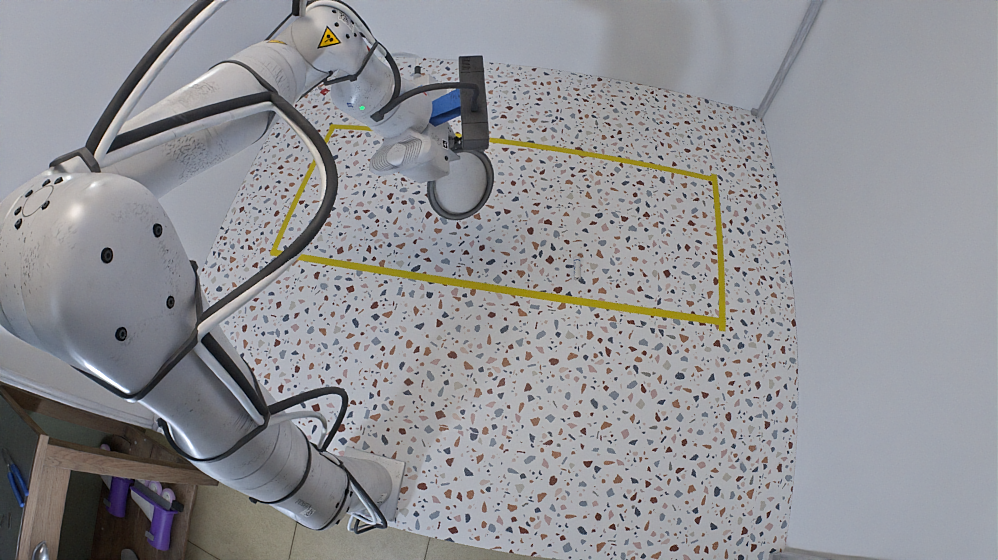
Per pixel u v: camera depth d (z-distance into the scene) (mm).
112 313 130
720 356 827
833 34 699
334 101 438
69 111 461
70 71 436
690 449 750
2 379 361
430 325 872
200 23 162
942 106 396
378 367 836
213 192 934
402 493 730
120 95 143
